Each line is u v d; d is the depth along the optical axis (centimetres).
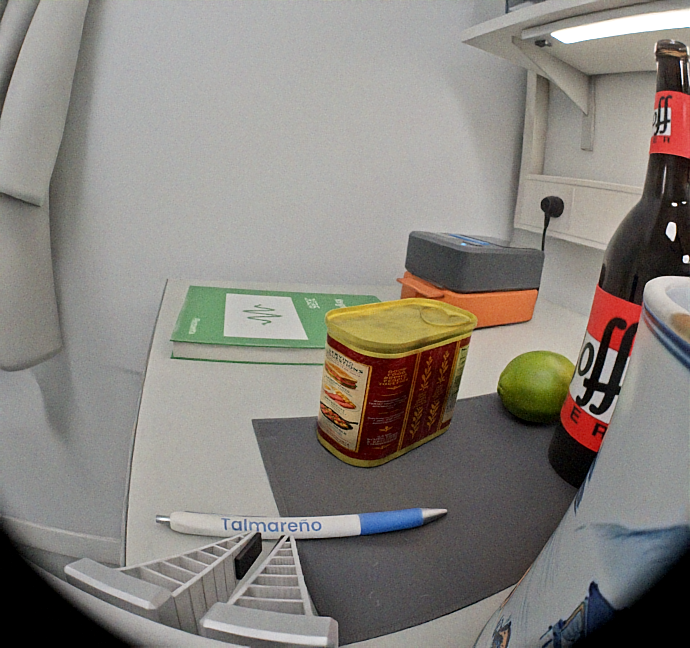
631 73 50.7
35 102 34.8
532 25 46.3
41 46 33.5
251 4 55.0
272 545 15.2
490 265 48.3
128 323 58.4
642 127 50.2
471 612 11.4
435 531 16.8
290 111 61.2
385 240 71.3
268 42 57.5
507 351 43.8
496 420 28.3
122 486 62.2
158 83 53.0
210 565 8.8
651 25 30.3
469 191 75.5
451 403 25.6
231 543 11.5
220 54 55.4
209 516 15.0
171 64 53.0
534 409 25.9
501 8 70.4
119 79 50.5
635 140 51.9
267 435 24.0
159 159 55.7
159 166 55.9
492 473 21.7
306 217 65.7
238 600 6.8
